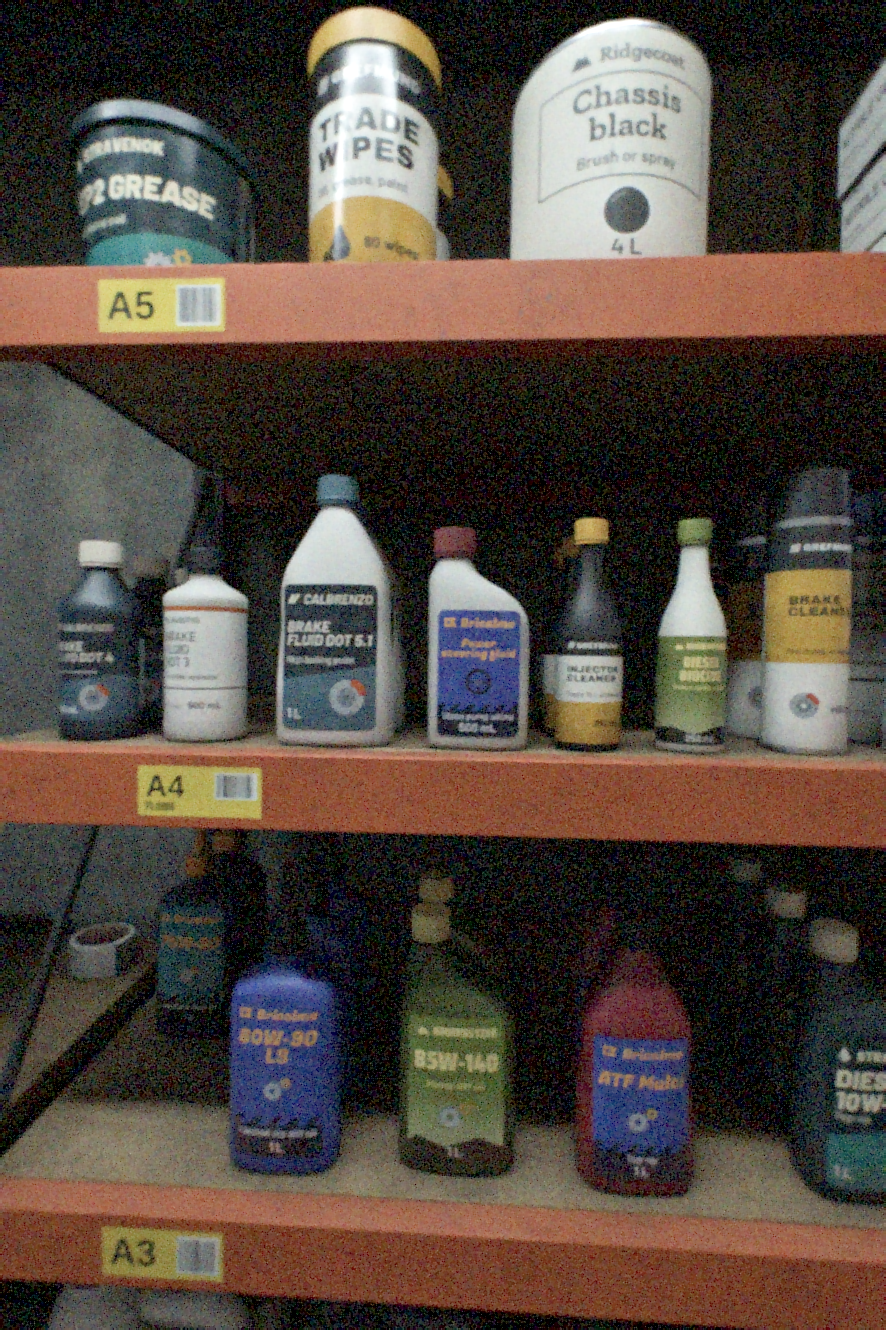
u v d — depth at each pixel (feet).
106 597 1.821
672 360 1.998
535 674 3.652
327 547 1.749
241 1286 1.705
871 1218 1.731
